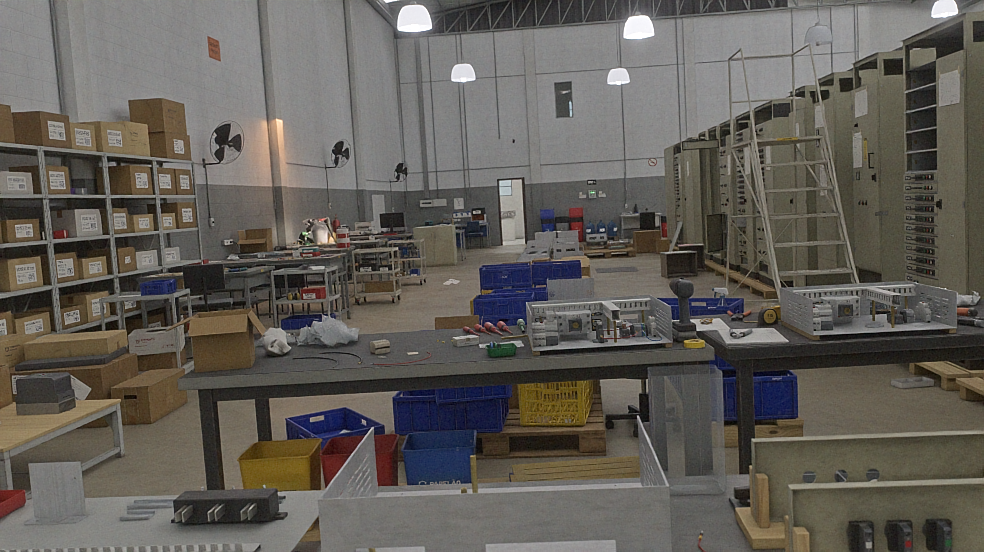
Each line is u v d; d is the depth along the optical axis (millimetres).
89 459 5090
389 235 16573
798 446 1361
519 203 30103
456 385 3046
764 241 10967
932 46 6313
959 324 3142
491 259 20401
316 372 2983
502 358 3000
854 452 1356
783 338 3028
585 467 3544
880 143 6868
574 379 3043
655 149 25762
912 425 4797
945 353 3011
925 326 3030
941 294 3066
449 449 3153
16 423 4617
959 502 1132
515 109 25958
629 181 25907
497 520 1199
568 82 25878
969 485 1129
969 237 5458
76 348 6102
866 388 5706
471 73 19907
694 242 16611
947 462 1346
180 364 7025
